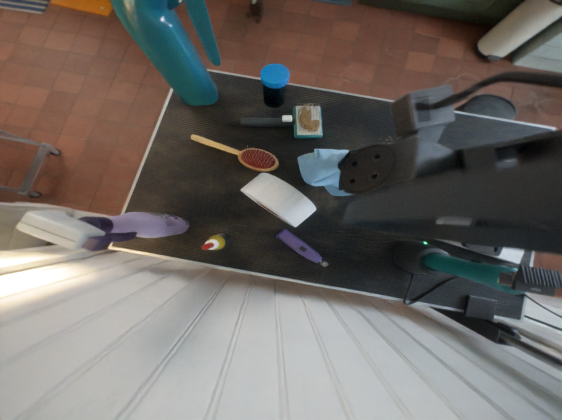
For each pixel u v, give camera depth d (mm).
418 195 54
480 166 132
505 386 243
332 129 418
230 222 396
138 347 200
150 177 404
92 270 369
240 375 188
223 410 152
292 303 381
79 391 147
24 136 1240
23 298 247
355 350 262
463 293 384
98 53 1304
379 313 409
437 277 387
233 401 161
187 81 345
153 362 185
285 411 160
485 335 345
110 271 379
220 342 230
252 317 301
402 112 167
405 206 58
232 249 390
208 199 400
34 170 1125
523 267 211
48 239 166
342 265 388
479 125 421
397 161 131
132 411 141
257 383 182
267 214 398
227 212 398
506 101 899
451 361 277
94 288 306
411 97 156
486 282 244
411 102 157
